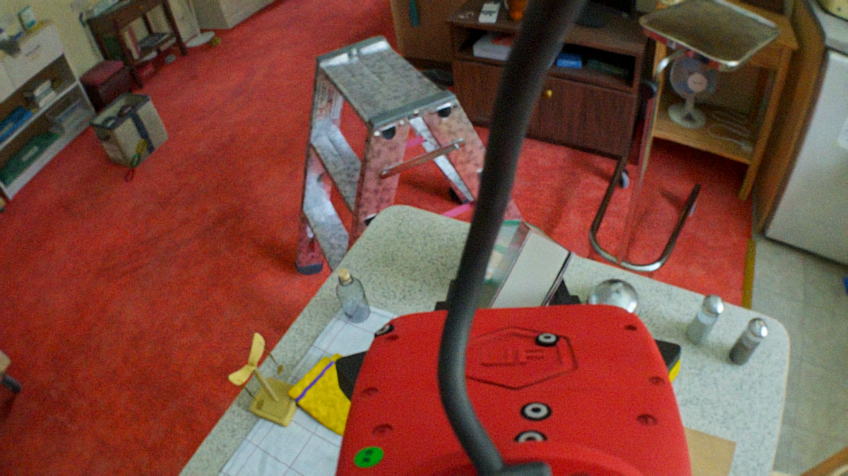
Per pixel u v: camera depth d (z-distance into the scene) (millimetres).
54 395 1601
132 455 1410
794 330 1324
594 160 2038
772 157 1579
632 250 1690
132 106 2597
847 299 1332
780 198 1434
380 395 140
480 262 94
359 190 1182
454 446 112
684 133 1783
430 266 825
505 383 135
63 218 2385
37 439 1465
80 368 1680
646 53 1833
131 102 2635
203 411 1507
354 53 1350
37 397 1599
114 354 1709
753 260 1549
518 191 1977
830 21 1040
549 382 132
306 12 3704
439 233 871
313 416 662
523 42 58
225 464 633
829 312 1324
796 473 1012
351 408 139
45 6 2722
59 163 2832
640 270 1485
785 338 608
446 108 1144
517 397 127
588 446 105
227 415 687
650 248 1681
